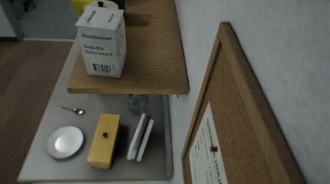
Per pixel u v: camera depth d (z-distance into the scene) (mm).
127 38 678
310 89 148
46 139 925
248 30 240
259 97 198
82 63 585
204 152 369
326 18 136
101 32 459
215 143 312
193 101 509
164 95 1061
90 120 1003
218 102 304
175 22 762
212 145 326
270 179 175
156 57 622
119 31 491
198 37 472
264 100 196
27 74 2373
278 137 170
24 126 1932
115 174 842
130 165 870
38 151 886
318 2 142
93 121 1001
